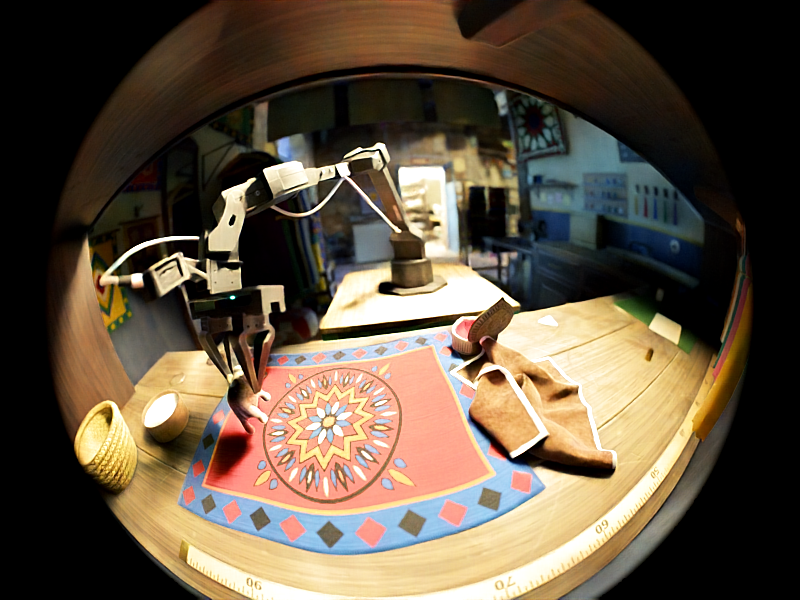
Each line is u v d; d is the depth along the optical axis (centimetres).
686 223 41.6
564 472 14.2
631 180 77.5
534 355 33.4
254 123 161.0
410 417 25.8
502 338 39.6
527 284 246.9
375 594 6.3
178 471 13.2
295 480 17.3
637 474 8.6
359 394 30.3
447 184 484.5
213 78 7.2
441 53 11.5
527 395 21.1
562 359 30.9
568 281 115.3
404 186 724.6
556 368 29.0
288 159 301.4
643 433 12.6
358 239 500.0
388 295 65.8
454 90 177.0
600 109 12.8
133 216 48.3
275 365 37.2
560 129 121.9
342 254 545.3
